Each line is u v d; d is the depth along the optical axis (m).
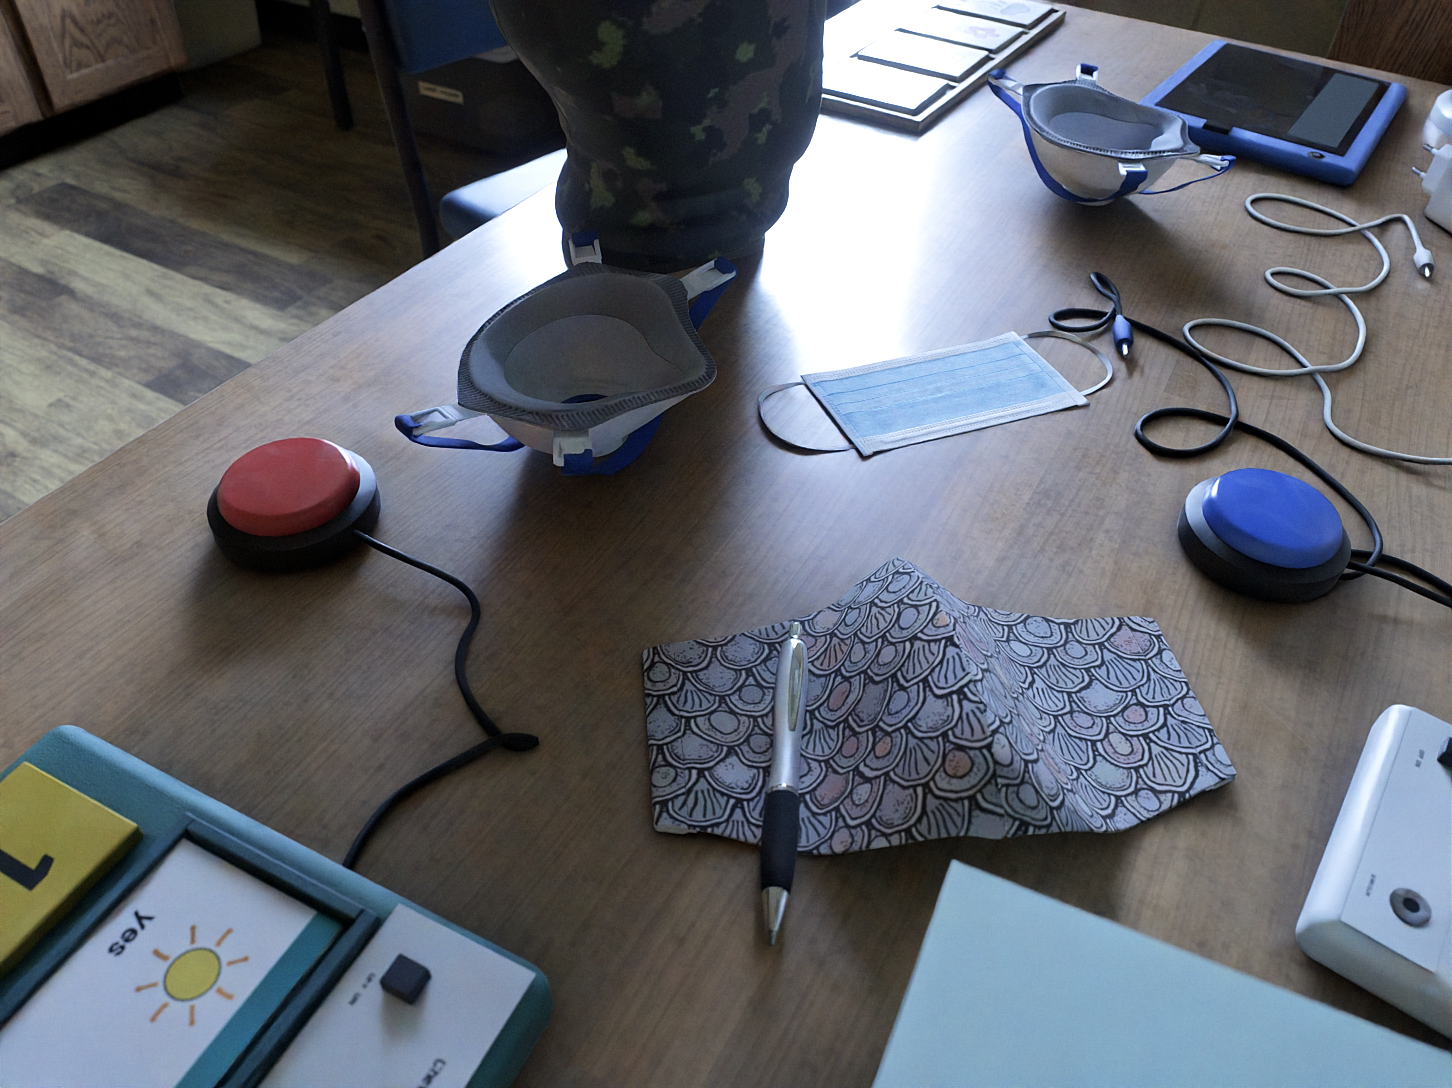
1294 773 0.400
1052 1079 0.197
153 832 0.332
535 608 0.452
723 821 0.374
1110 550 0.490
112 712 0.404
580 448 0.443
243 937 0.304
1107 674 0.431
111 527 0.481
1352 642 0.451
